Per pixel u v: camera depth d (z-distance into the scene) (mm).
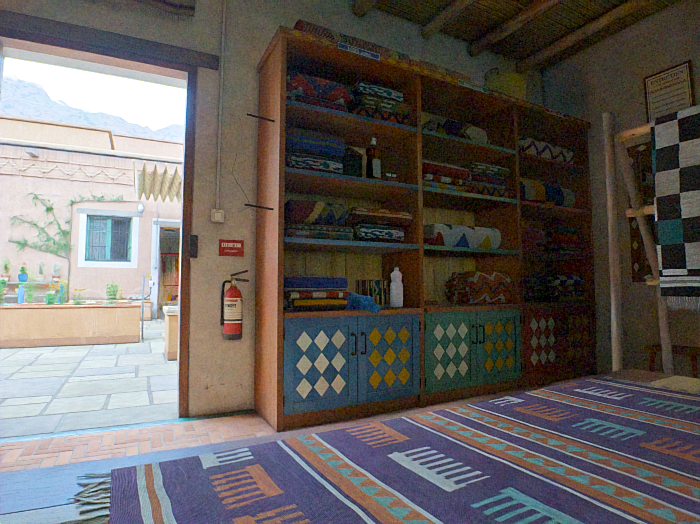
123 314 5184
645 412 906
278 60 2241
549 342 3090
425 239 2801
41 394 2698
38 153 7970
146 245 8859
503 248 3110
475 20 3205
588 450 705
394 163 2835
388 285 2859
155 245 8944
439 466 656
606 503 527
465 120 3365
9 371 3381
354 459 686
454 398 2662
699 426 801
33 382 3025
